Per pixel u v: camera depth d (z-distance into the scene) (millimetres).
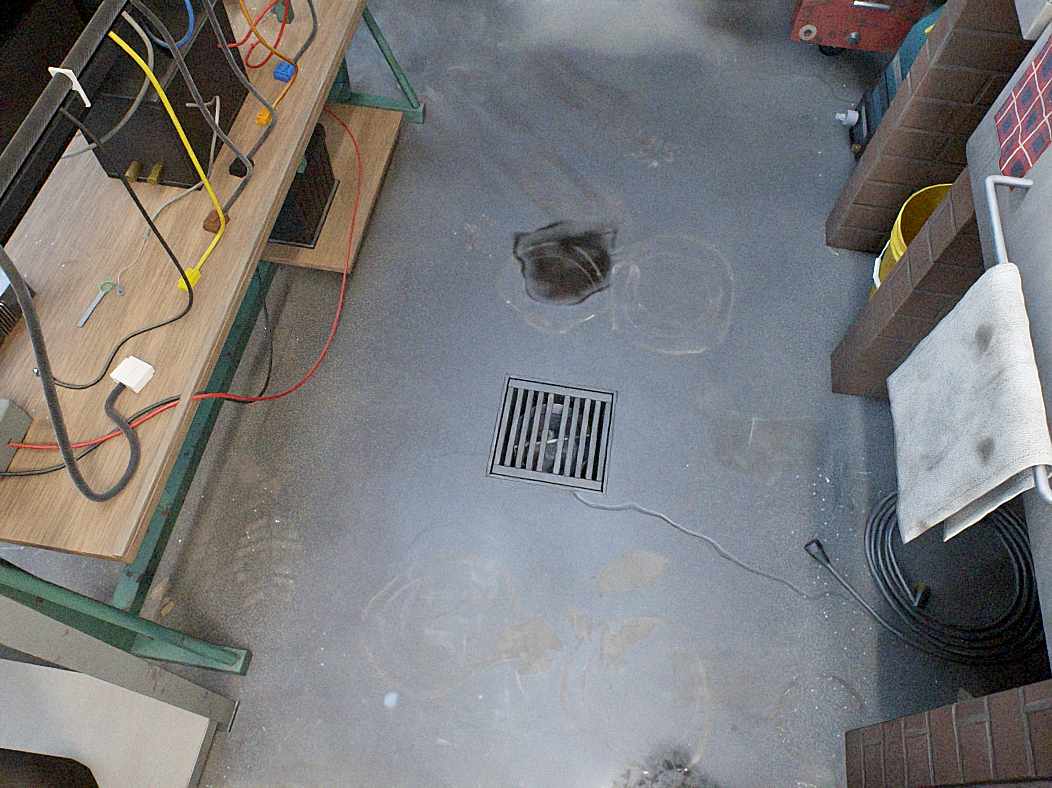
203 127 1171
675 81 2186
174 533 1505
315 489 1558
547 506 1557
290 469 1577
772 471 1610
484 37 2251
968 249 1272
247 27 1384
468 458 1602
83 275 1110
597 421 1655
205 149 1187
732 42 2277
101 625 1253
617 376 1710
